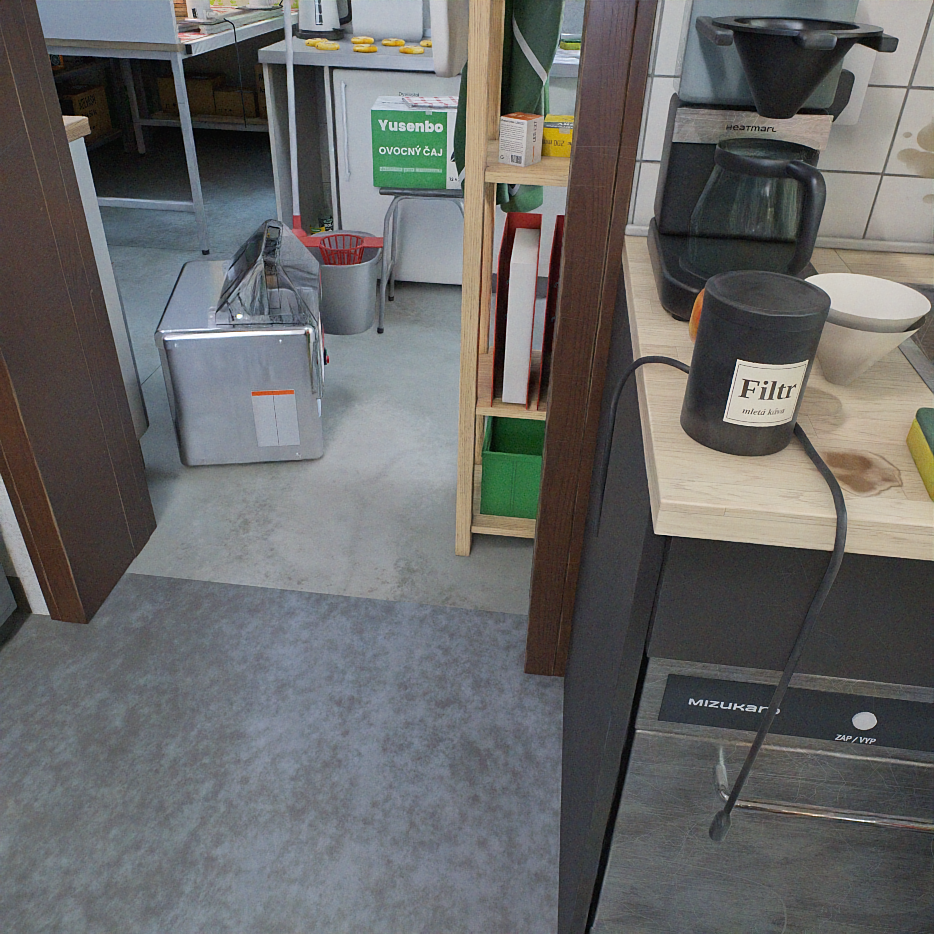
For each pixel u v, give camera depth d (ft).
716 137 2.944
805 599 2.126
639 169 3.498
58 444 4.975
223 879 4.069
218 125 15.684
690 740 2.579
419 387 8.441
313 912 3.944
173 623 5.534
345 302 9.186
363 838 4.270
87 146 15.005
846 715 2.423
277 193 10.163
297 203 9.806
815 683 2.374
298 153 10.738
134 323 9.587
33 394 4.687
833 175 3.410
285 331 6.506
